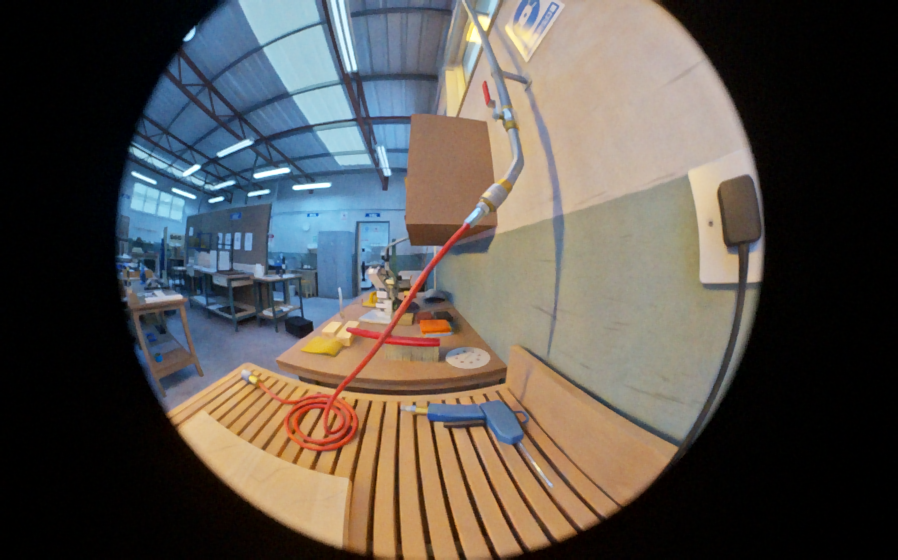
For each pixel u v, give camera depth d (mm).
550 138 257
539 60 218
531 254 340
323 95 1953
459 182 492
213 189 3457
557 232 265
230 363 708
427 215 472
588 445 72
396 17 949
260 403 133
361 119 2182
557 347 234
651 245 104
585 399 123
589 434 82
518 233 391
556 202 265
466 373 371
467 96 719
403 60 1637
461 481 89
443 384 356
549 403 173
